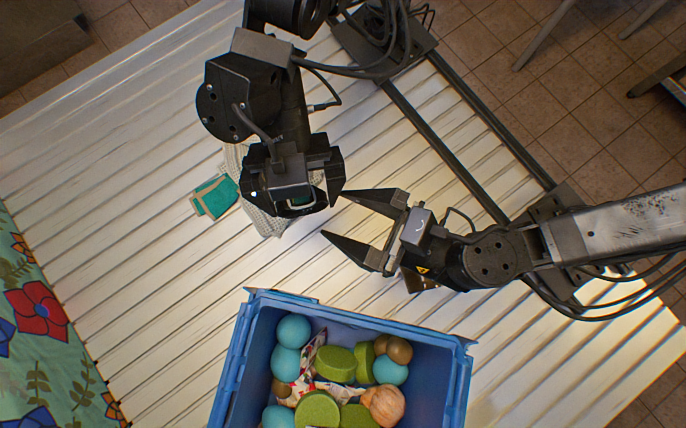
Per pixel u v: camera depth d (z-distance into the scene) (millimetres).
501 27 1711
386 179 839
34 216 803
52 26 1508
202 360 741
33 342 639
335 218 818
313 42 902
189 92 870
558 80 1652
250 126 320
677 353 749
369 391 680
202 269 780
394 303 767
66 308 762
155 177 824
